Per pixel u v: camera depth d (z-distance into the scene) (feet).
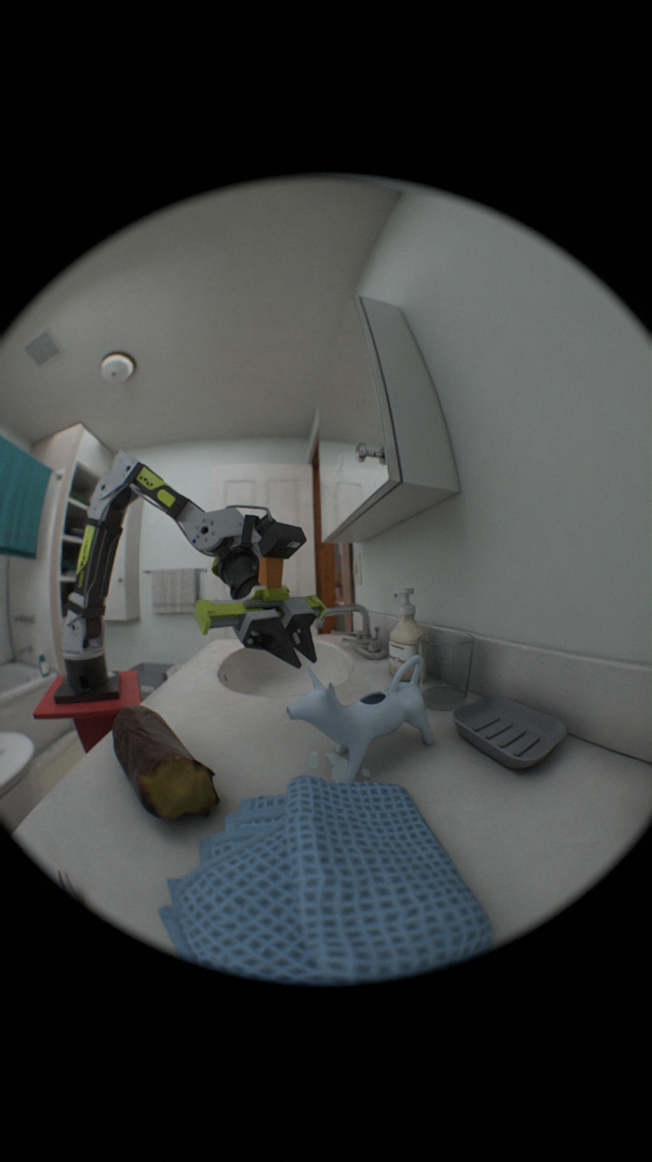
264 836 0.286
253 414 5.268
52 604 3.213
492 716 0.719
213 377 3.695
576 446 0.464
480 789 0.402
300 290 1.928
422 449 1.100
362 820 0.325
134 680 1.310
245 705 1.033
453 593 1.274
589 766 0.265
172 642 5.720
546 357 0.409
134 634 5.458
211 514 1.030
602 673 0.382
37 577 3.011
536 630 0.733
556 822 0.174
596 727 0.344
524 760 0.384
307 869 0.175
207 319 2.178
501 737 0.576
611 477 0.360
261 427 5.896
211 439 6.080
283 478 5.698
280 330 2.779
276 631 0.834
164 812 0.279
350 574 3.017
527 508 0.754
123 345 1.947
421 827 0.305
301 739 0.771
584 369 0.280
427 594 1.531
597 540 0.461
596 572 0.474
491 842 0.222
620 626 0.370
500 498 0.892
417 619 1.654
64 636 0.896
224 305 1.977
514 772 0.413
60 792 0.192
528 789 0.327
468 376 0.875
